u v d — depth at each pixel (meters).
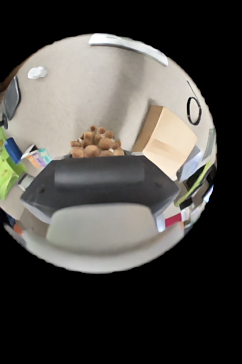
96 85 0.124
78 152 0.123
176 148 0.117
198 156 0.112
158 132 0.111
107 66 0.093
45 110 0.165
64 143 0.222
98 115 0.164
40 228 0.974
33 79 0.102
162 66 0.050
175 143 0.112
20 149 0.284
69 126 0.188
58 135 0.208
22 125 0.199
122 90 0.123
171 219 0.716
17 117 0.179
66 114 0.170
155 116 0.110
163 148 0.124
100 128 0.131
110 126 0.175
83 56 0.077
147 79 0.093
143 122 0.154
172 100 0.100
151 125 0.123
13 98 0.124
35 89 0.125
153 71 0.073
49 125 0.192
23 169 0.372
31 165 0.343
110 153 0.110
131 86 0.113
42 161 0.294
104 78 0.112
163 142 0.118
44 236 0.791
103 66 0.094
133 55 0.059
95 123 0.176
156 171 0.051
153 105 0.116
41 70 0.075
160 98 0.110
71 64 0.091
